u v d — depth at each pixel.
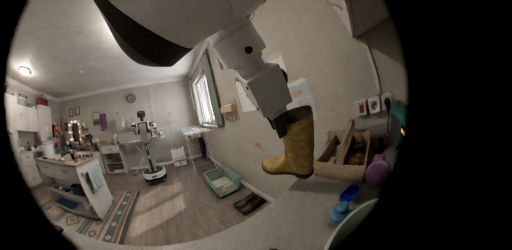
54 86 1.334
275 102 0.160
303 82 0.615
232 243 0.130
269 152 0.974
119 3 0.059
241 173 1.502
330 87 0.435
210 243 0.140
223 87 1.728
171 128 3.234
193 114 3.534
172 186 1.717
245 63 0.174
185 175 2.145
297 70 0.646
